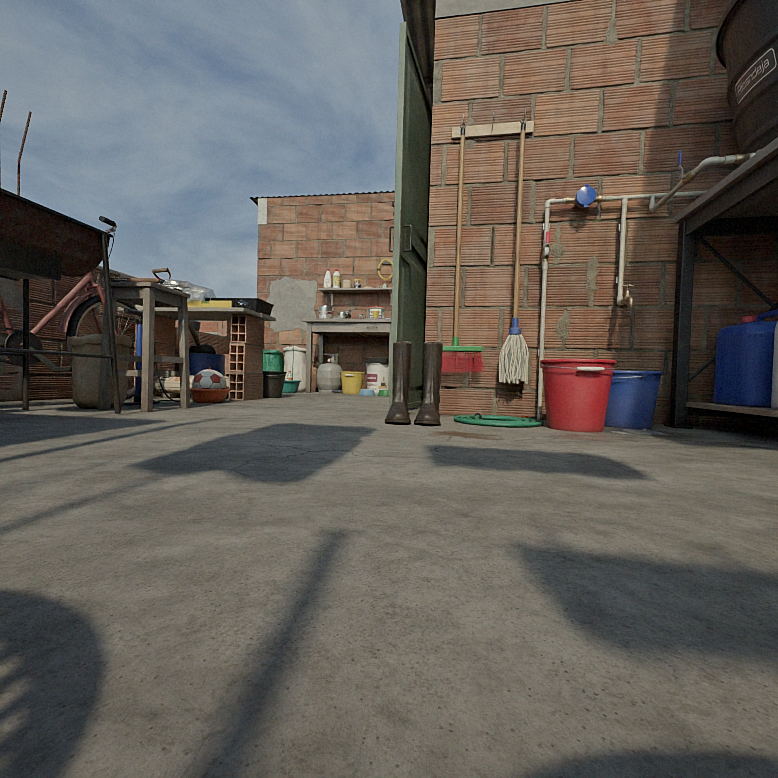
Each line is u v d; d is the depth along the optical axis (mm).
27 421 1564
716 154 2100
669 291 2135
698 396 2125
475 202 2290
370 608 357
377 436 1396
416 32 2697
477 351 2200
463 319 2307
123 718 241
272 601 364
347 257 5318
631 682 282
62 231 1660
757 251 2072
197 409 2250
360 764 216
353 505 640
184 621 333
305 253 5383
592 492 760
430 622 339
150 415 1884
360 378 4820
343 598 371
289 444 1185
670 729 246
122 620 334
